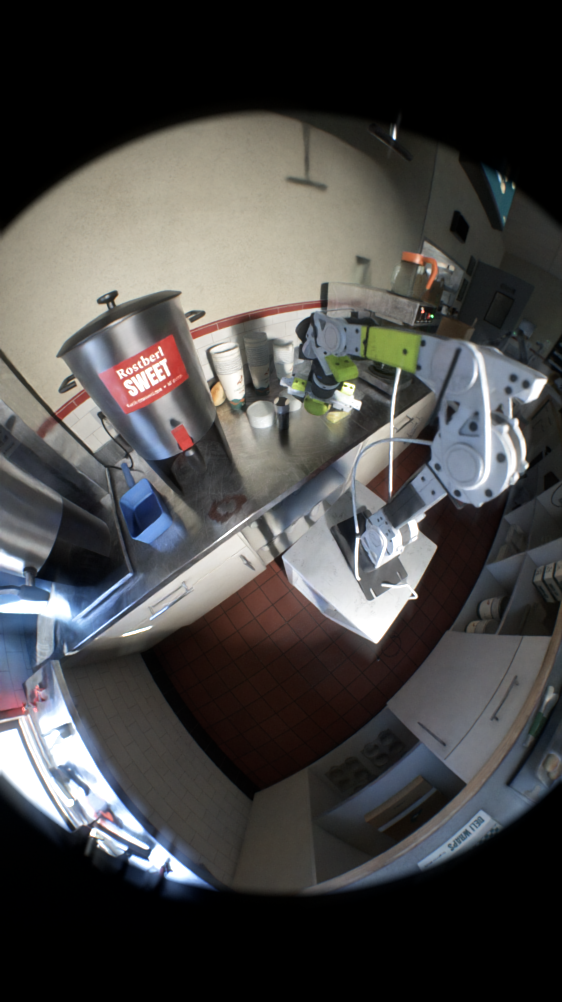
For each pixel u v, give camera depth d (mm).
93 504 540
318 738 769
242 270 451
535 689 205
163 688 844
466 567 1217
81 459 469
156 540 513
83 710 343
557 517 768
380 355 171
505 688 320
